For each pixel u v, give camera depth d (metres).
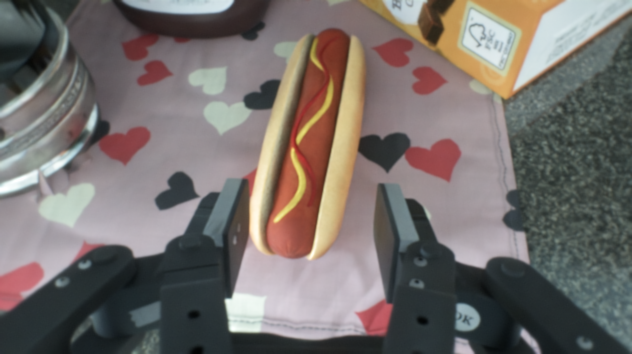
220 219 0.123
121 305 0.103
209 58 0.302
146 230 0.227
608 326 0.187
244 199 0.143
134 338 0.109
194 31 0.298
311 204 0.195
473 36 0.256
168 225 0.228
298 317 0.197
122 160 0.255
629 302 0.192
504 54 0.245
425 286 0.099
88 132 0.260
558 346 0.085
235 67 0.295
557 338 0.086
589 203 0.221
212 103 0.277
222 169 0.247
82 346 0.104
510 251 0.209
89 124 0.263
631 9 0.301
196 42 0.313
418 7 0.280
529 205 0.223
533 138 0.247
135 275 0.106
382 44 0.299
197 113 0.273
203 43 0.312
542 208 0.221
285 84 0.239
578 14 0.250
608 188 0.226
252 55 0.301
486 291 0.106
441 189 0.231
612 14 0.283
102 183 0.246
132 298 0.104
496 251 0.209
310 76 0.243
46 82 0.214
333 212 0.195
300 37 0.309
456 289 0.106
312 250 0.192
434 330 0.080
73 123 0.238
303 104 0.230
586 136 0.245
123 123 0.272
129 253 0.106
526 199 0.225
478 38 0.254
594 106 0.257
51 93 0.221
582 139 0.244
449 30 0.269
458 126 0.254
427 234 0.128
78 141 0.255
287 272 0.209
